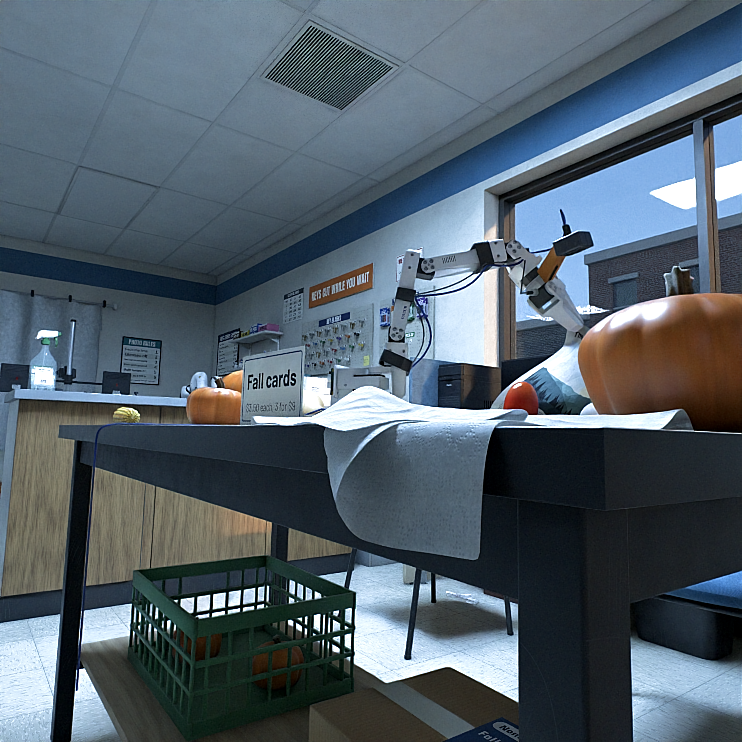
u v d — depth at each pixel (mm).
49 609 2253
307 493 485
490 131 3523
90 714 1484
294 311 5443
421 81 3179
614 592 271
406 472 300
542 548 278
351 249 4717
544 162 3161
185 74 3167
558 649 266
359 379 852
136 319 6642
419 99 3349
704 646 1960
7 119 3677
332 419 371
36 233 5836
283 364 806
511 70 3065
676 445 255
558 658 265
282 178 4435
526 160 3267
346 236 4797
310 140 3844
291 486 509
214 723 996
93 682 1208
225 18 2730
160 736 982
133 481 2469
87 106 3506
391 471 310
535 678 275
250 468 583
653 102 2669
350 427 332
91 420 2388
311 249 5281
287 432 434
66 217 5371
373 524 302
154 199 4900
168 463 809
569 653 261
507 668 1845
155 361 6721
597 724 255
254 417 556
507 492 257
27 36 2889
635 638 2154
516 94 3278
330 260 4982
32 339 5937
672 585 323
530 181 3395
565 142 3057
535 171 3266
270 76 3164
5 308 5807
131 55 3013
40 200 4982
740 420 442
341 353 4670
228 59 3030
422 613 2394
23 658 1831
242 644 1399
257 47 2930
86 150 4058
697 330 445
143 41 2906
